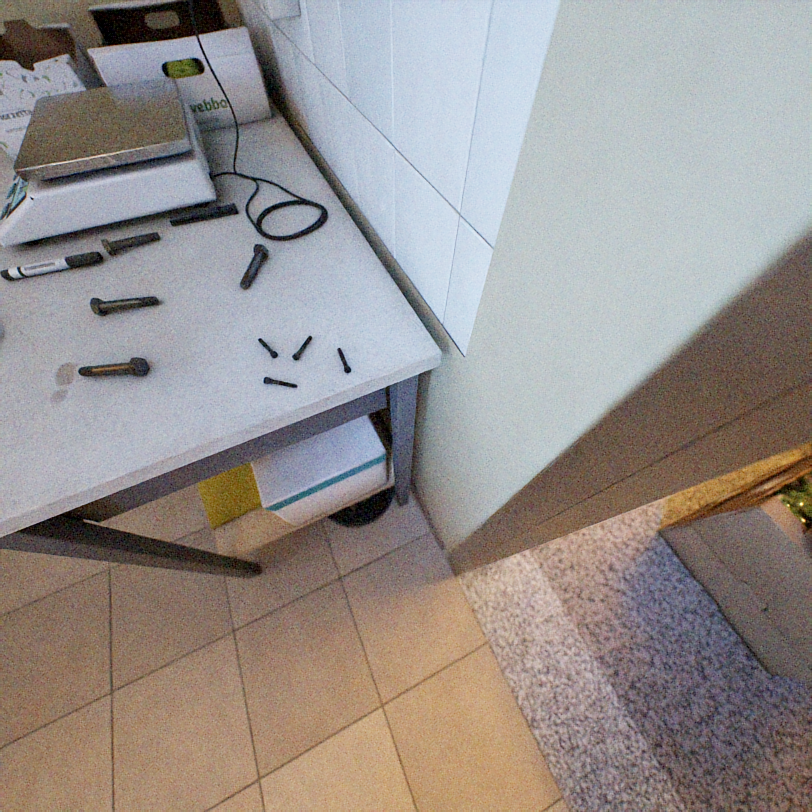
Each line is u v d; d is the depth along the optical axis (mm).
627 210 175
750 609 898
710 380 163
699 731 859
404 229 442
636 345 198
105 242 514
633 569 1049
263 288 488
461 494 655
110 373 403
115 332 448
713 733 857
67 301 479
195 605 1016
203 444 365
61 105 576
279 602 1017
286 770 833
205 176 552
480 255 308
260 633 978
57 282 500
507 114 222
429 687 911
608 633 966
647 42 142
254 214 584
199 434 369
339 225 564
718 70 126
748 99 122
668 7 132
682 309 168
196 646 964
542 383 293
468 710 886
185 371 413
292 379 405
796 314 127
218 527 939
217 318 458
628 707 884
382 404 585
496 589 1026
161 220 579
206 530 1126
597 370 232
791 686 901
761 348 140
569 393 266
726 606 961
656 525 1114
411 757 842
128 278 503
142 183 525
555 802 801
